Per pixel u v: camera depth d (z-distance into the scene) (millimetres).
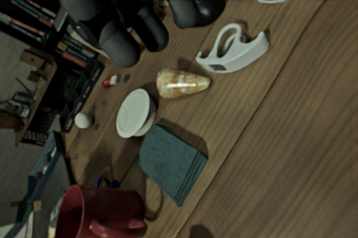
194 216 244
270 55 245
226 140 248
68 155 562
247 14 290
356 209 156
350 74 183
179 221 256
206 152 262
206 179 250
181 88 300
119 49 66
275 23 254
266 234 186
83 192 249
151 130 322
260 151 217
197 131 283
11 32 1311
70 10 54
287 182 190
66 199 283
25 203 661
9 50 1520
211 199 237
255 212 200
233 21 304
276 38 246
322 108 189
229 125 252
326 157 175
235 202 217
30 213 601
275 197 192
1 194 1926
